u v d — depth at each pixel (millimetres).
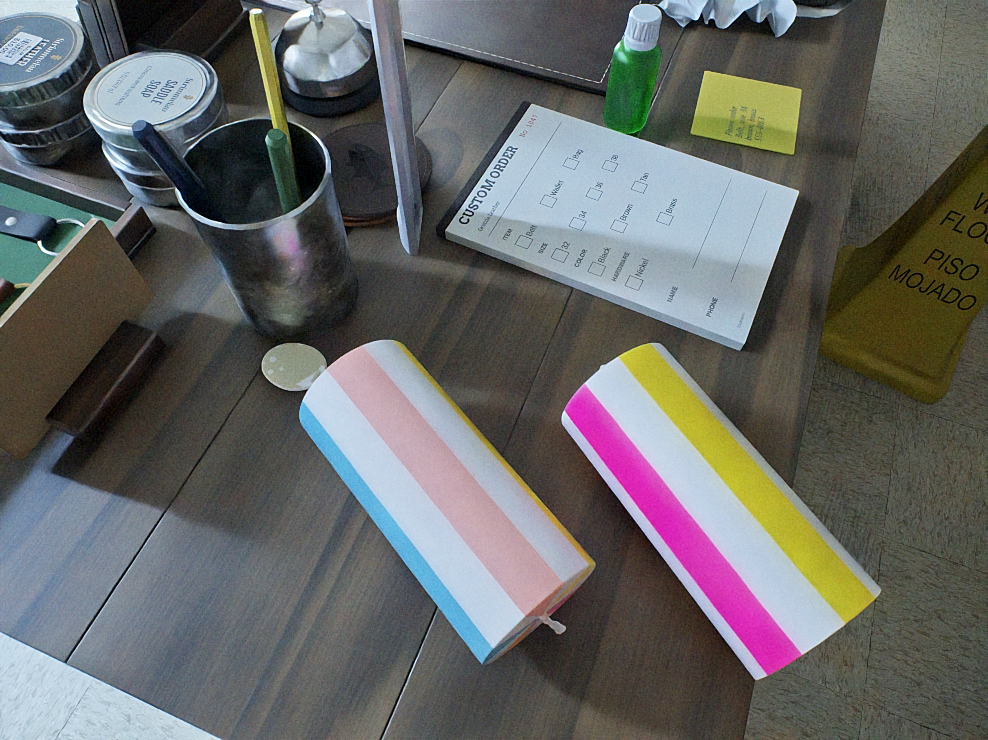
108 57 524
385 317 434
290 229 345
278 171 317
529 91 542
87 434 382
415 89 542
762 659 293
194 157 363
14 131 468
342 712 323
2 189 476
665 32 581
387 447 318
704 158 507
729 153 510
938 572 1277
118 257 392
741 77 553
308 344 424
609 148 500
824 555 295
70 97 466
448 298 442
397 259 457
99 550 360
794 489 1355
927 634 1223
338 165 485
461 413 344
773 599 289
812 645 280
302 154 386
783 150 510
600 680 331
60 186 454
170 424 396
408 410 326
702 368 418
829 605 283
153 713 1149
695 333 430
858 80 552
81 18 499
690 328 428
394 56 368
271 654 335
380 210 465
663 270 445
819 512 1333
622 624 344
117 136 426
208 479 380
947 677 1188
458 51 558
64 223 461
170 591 350
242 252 350
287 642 338
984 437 1415
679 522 313
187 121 430
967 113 1905
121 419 397
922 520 1327
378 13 314
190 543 362
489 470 316
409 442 317
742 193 479
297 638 339
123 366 396
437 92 540
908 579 1270
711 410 333
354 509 372
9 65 453
